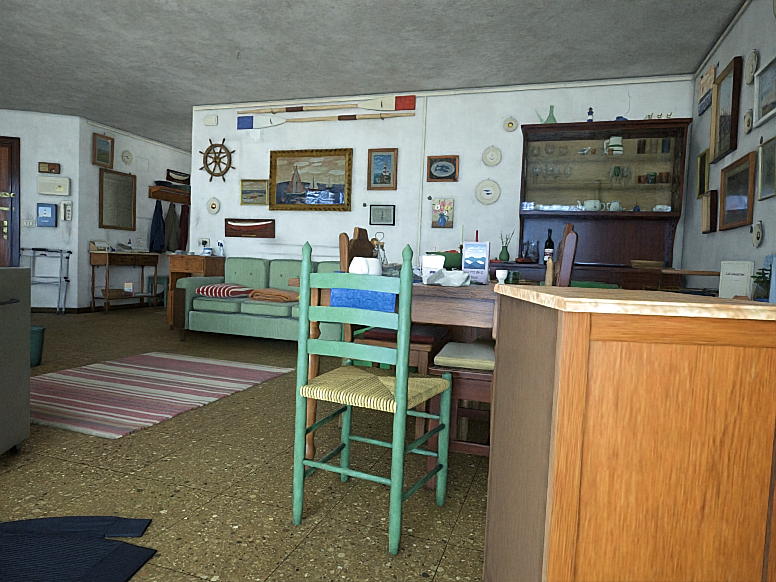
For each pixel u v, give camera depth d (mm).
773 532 727
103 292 6535
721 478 731
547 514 733
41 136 6160
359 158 4998
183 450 2113
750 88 2817
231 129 5444
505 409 1000
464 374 1793
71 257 6320
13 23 3706
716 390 724
